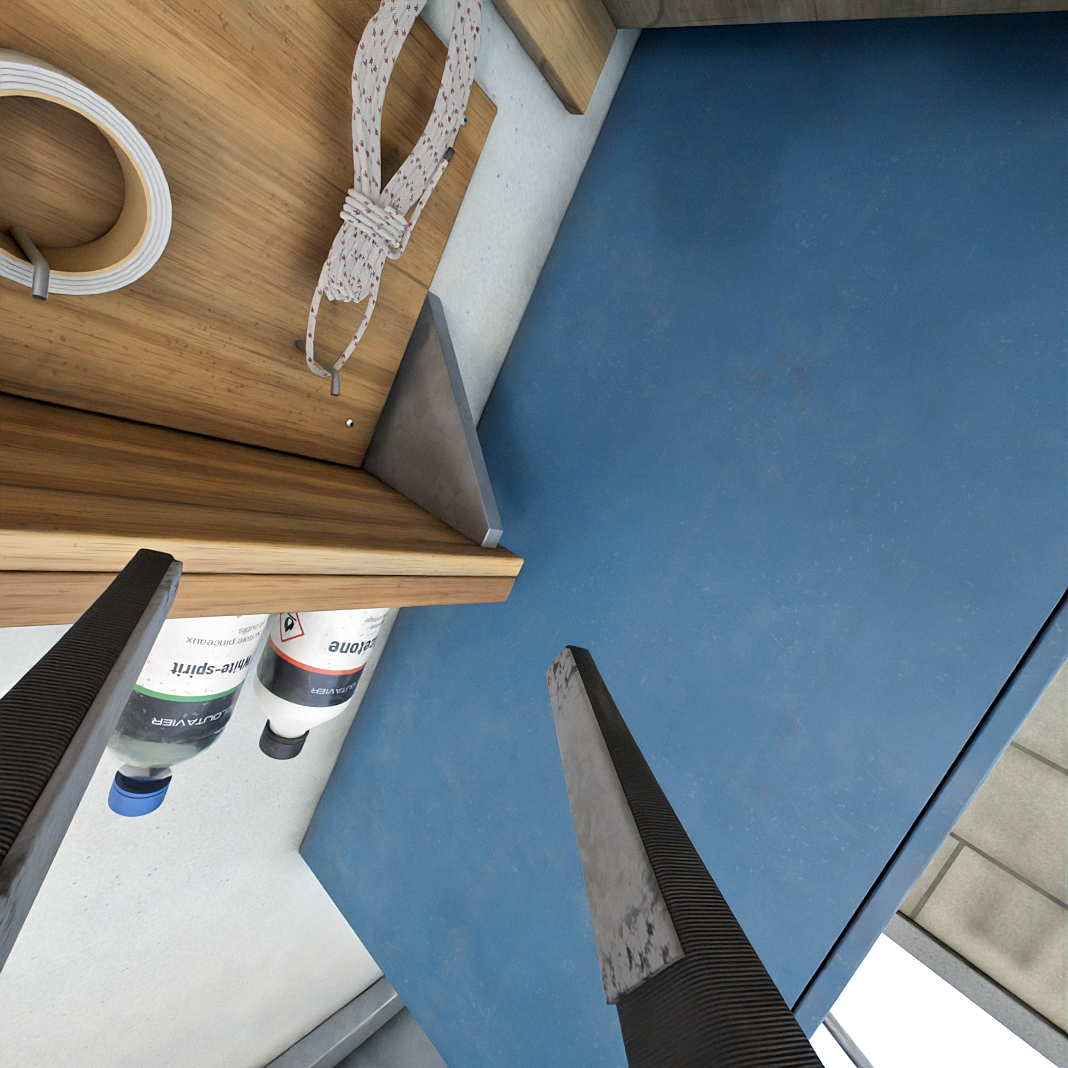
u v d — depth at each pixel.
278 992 0.911
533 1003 0.559
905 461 0.426
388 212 0.400
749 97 0.516
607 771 0.071
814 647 0.449
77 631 0.054
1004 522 0.391
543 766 0.575
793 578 0.462
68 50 0.288
